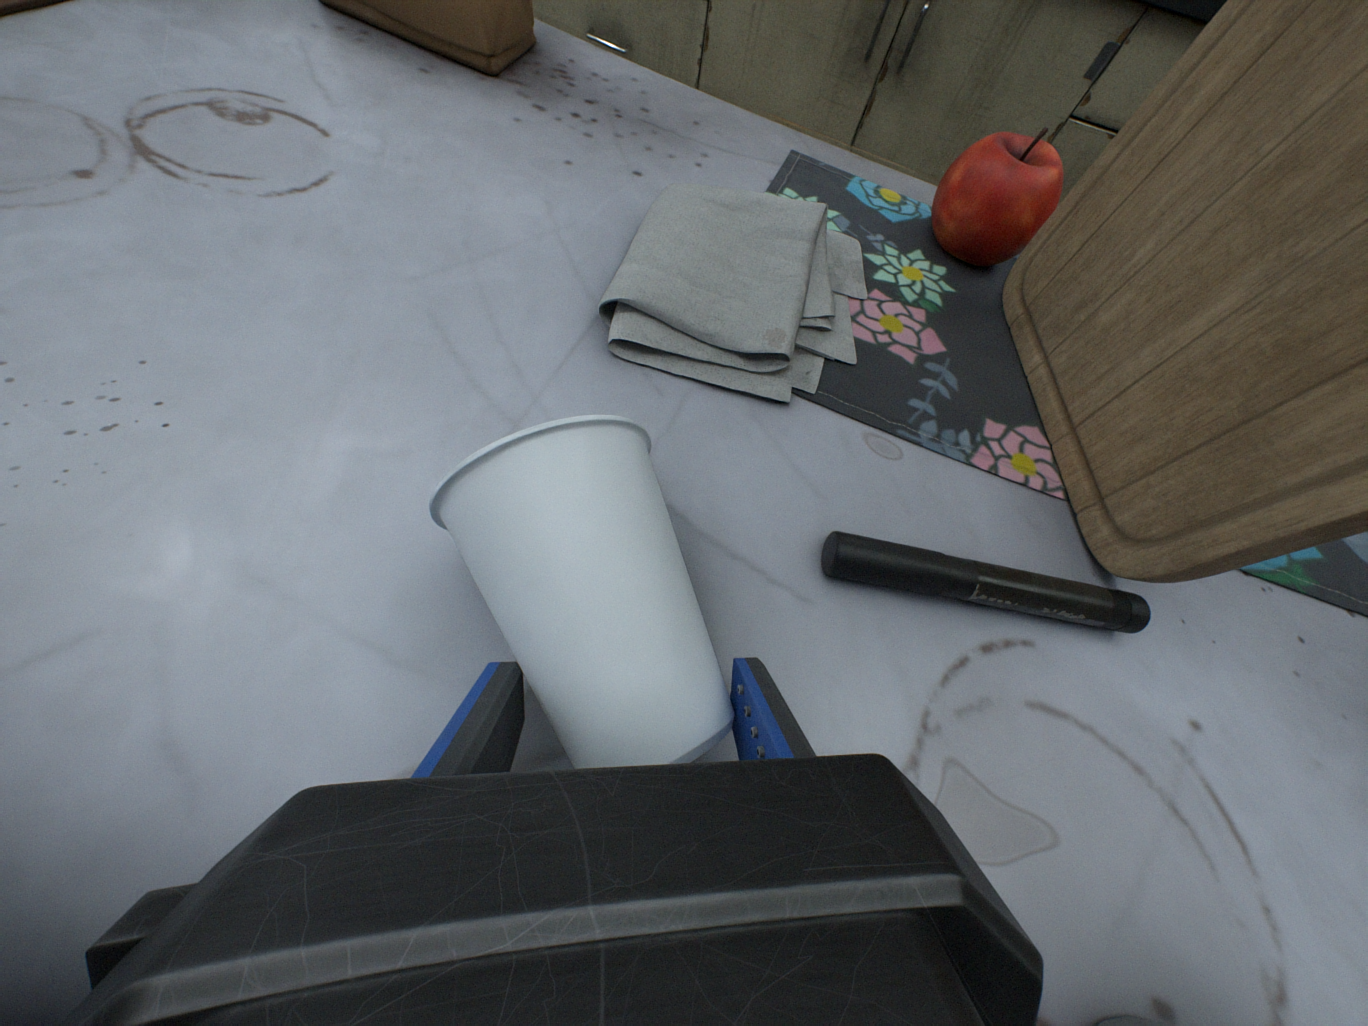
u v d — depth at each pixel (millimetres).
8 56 251
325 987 53
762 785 77
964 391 273
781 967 55
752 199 278
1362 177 167
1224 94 212
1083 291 257
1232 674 216
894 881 63
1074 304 261
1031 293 293
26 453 167
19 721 136
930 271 326
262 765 138
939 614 202
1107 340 238
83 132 238
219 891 59
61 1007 116
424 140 290
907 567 191
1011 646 202
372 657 155
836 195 351
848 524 215
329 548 169
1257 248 188
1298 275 176
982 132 1101
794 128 391
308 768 140
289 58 299
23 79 246
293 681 149
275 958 53
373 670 154
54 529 158
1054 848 167
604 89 362
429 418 201
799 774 80
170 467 172
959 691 188
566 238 273
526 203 281
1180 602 230
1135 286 230
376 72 312
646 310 230
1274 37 200
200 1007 51
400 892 59
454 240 255
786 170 355
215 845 130
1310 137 182
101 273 205
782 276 259
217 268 217
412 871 61
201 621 152
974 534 226
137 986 51
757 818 71
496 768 112
